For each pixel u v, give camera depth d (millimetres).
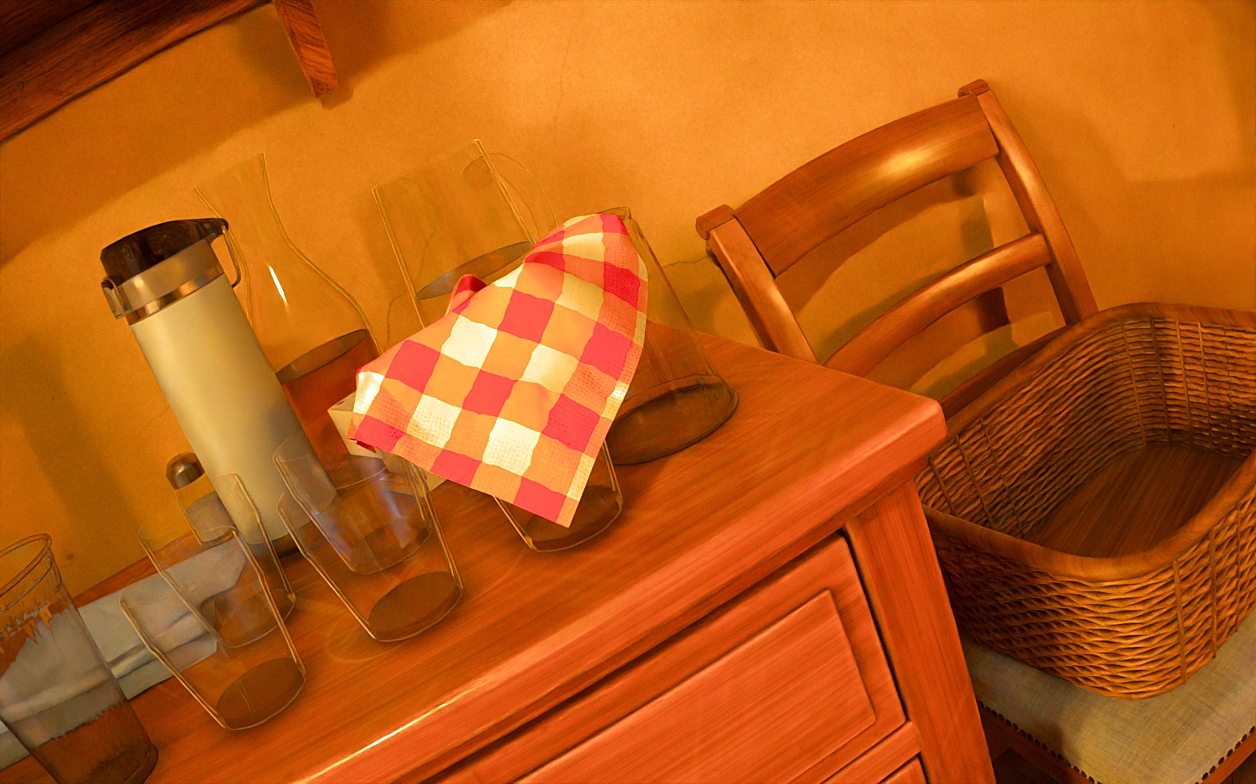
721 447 593
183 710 548
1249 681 724
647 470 605
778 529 510
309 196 879
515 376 522
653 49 974
